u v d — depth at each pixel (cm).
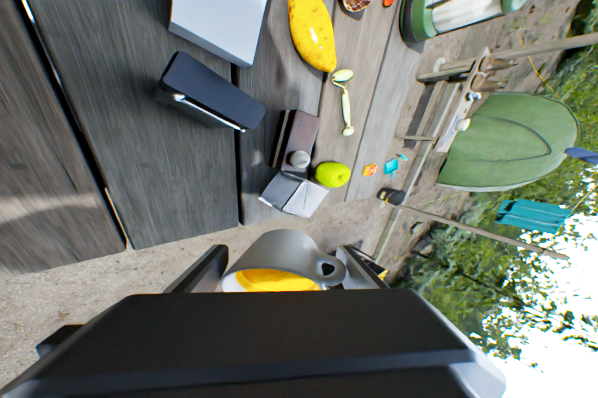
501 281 402.0
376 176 58.0
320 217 178.3
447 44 176.9
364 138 45.1
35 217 18.1
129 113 18.8
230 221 32.2
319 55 24.1
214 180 27.2
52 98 15.7
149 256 96.2
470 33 193.5
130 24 16.3
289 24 23.1
